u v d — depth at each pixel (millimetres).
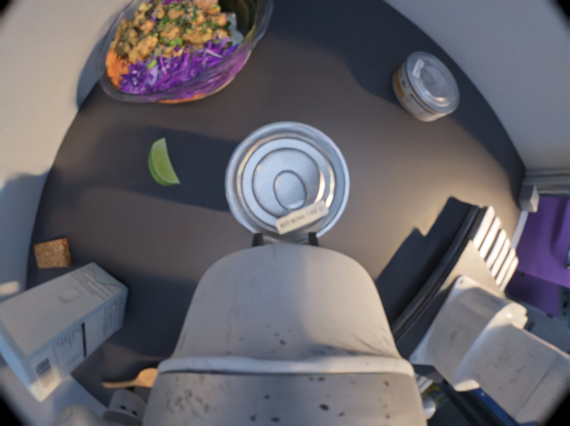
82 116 228
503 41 134
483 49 178
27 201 198
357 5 236
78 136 229
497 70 184
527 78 140
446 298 213
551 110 129
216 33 152
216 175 242
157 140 237
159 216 241
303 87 240
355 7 236
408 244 254
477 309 167
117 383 236
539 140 189
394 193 250
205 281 77
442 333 189
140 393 252
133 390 195
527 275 645
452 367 150
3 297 151
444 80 209
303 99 241
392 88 244
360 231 251
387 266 255
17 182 162
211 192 242
